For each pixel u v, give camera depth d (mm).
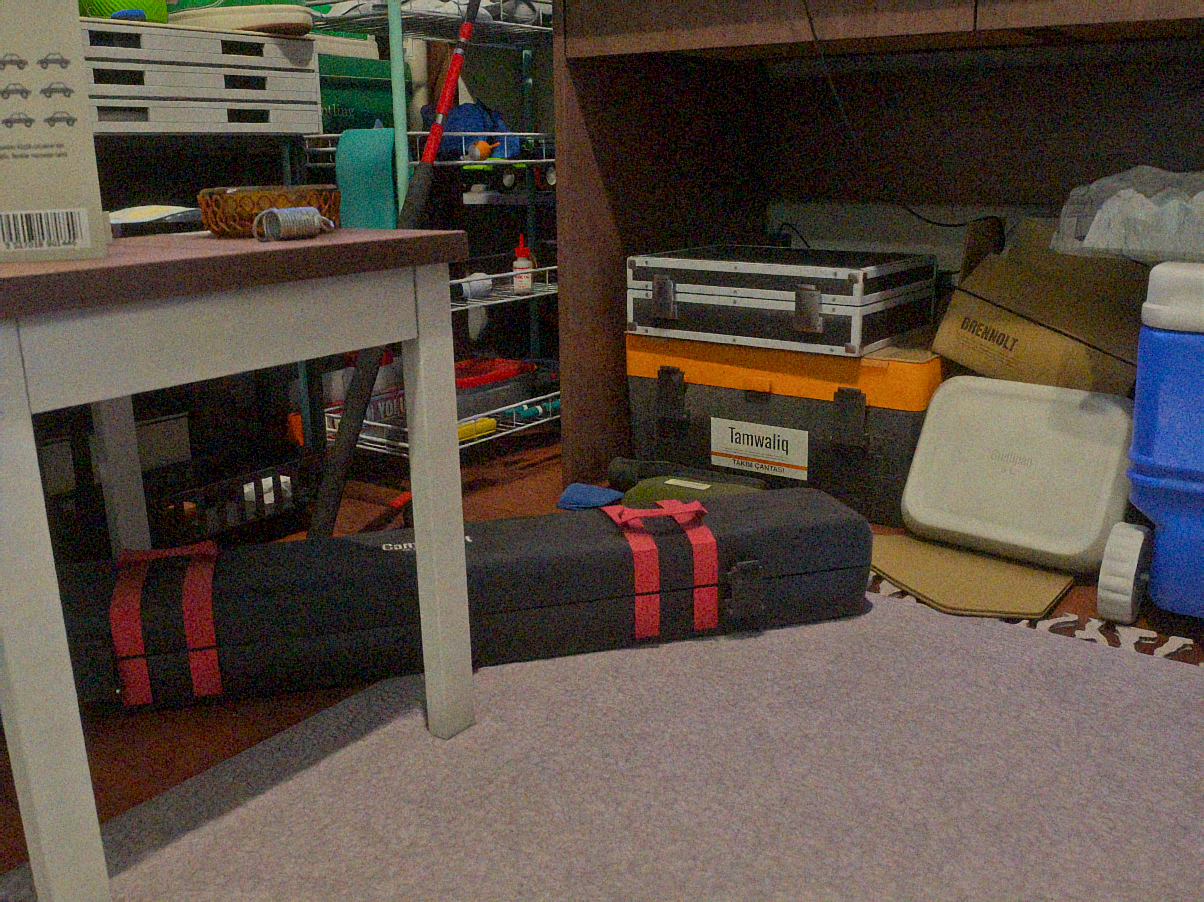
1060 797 814
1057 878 722
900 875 729
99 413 1118
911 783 837
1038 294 1342
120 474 1142
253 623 964
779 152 1875
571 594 1036
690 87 1685
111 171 1522
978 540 1285
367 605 987
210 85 1197
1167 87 1510
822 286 1387
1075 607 1171
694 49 1319
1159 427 1046
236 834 782
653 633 1066
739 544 1073
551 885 725
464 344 1820
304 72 1313
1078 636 1086
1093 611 1160
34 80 627
